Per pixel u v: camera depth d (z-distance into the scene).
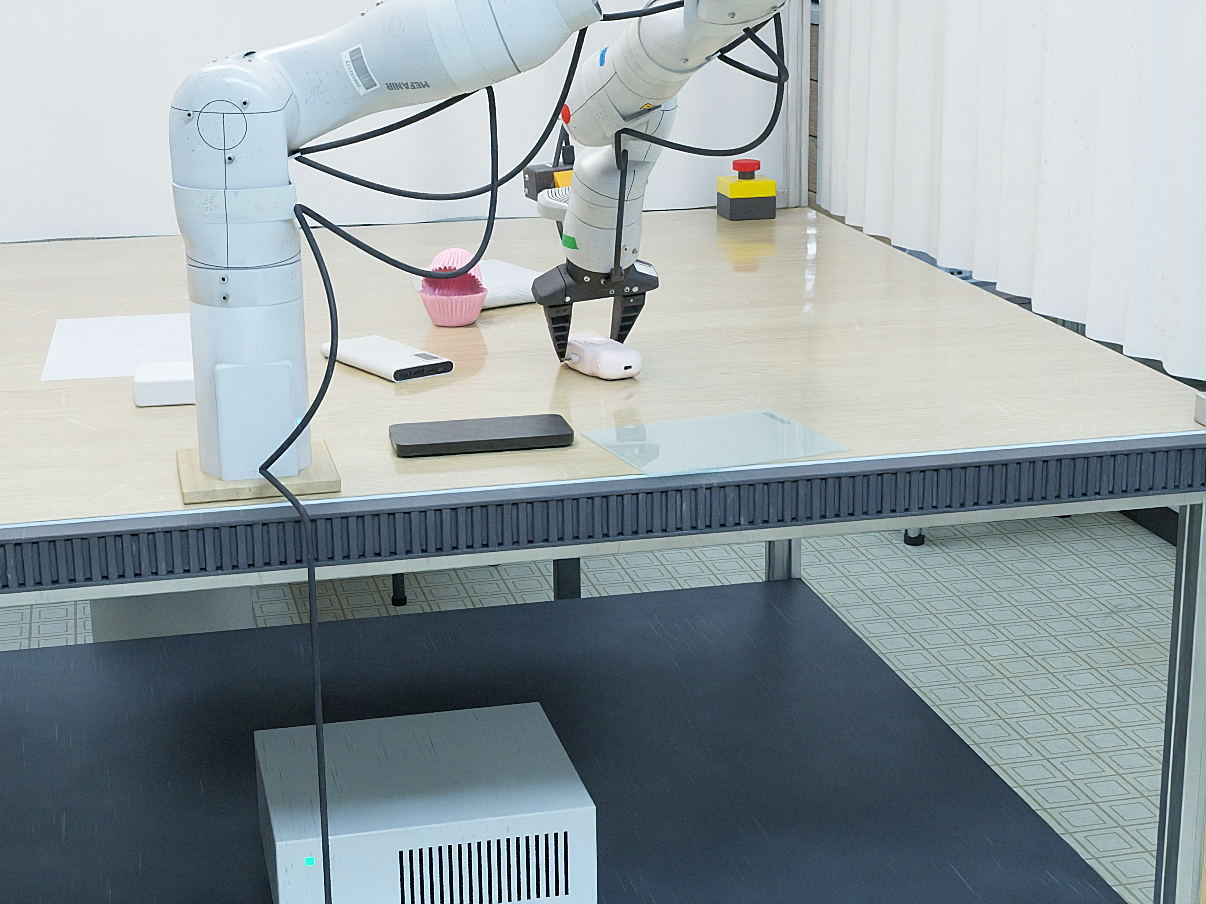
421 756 2.267
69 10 2.790
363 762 2.254
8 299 2.465
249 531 1.641
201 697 2.748
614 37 2.970
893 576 3.885
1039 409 1.919
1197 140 1.972
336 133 2.914
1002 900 2.188
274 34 2.851
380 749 2.287
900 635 3.589
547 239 2.815
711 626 2.980
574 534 1.705
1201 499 1.875
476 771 2.228
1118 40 2.108
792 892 2.210
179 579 1.676
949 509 1.773
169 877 2.260
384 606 3.761
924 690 3.351
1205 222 1.983
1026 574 3.887
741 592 3.116
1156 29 2.030
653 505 1.711
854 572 3.909
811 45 5.619
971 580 3.858
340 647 2.917
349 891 2.103
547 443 1.805
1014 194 2.397
